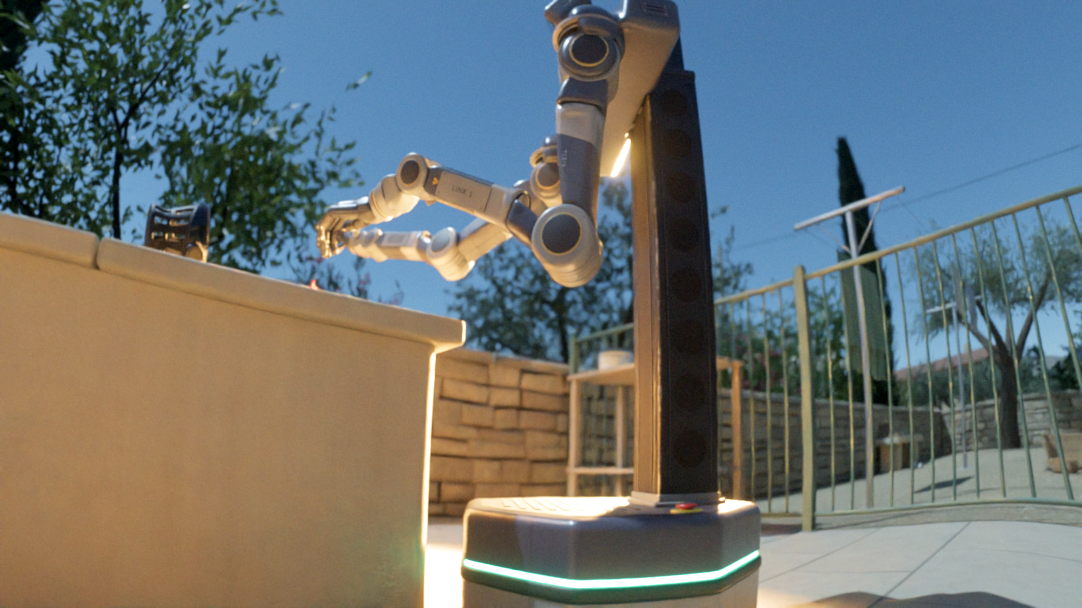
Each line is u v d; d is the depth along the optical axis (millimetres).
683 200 1009
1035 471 3006
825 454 5975
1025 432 1442
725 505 822
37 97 3942
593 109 843
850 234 2942
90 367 551
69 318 543
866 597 939
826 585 1121
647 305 1008
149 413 593
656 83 1036
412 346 857
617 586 657
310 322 767
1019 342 7073
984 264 6904
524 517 732
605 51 855
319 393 753
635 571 664
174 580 555
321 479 724
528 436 3531
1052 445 3076
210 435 642
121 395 572
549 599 666
